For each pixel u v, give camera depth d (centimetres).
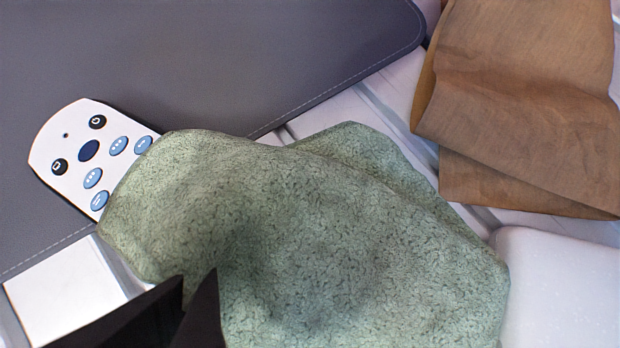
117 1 21.7
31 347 16.6
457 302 12.4
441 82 17.1
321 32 21.1
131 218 13.6
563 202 17.7
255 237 12.2
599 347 12.6
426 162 19.9
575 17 19.3
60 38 20.8
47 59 20.3
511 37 20.1
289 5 21.7
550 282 13.4
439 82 17.0
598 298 13.1
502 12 19.6
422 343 12.3
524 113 17.3
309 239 12.1
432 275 12.5
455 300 12.4
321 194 12.6
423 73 20.3
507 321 13.5
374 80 20.3
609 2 20.2
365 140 17.3
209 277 10.8
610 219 17.3
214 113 19.2
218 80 19.9
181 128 18.9
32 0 21.7
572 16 19.3
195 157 14.3
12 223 17.2
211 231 11.1
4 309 16.6
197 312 8.5
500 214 17.8
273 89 19.8
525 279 13.6
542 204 17.7
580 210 17.7
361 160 16.9
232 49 20.6
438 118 16.8
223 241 11.5
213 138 15.3
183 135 15.6
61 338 7.4
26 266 16.5
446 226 13.6
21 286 16.4
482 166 18.1
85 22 21.2
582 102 18.2
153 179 14.2
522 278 13.7
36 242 16.9
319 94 19.7
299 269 12.0
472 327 12.3
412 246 12.8
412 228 13.0
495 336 12.9
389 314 12.3
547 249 13.9
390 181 16.8
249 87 19.8
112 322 8.0
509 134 16.8
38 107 19.2
